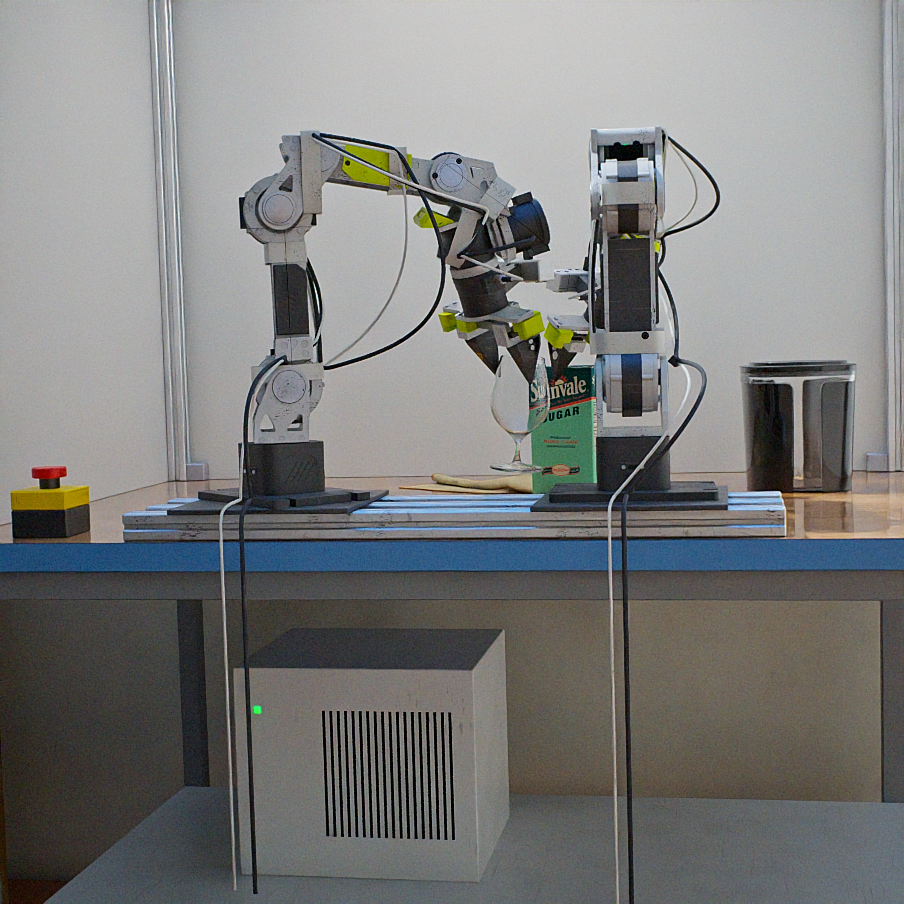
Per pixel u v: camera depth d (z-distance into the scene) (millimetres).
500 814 2225
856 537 1587
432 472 2457
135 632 2689
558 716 2554
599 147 1736
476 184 1756
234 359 2500
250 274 2484
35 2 2049
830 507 1863
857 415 2336
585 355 2400
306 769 2064
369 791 2050
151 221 2449
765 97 2324
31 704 2738
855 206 2313
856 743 2463
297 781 2067
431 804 2037
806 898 1944
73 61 2166
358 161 1671
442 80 2407
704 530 1619
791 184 2327
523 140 2392
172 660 2680
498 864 2103
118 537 1769
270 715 2067
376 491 1847
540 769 2567
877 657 2446
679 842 2173
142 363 2402
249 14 2452
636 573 1632
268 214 1722
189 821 2335
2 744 2755
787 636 2471
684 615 2501
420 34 2407
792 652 2472
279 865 2081
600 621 2528
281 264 1740
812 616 2461
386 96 2424
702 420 2377
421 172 1756
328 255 2460
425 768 2035
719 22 2327
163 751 2696
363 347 2461
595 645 2533
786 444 2035
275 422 1740
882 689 2319
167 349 2487
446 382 2442
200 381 2513
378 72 2423
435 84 2409
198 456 2523
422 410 2452
